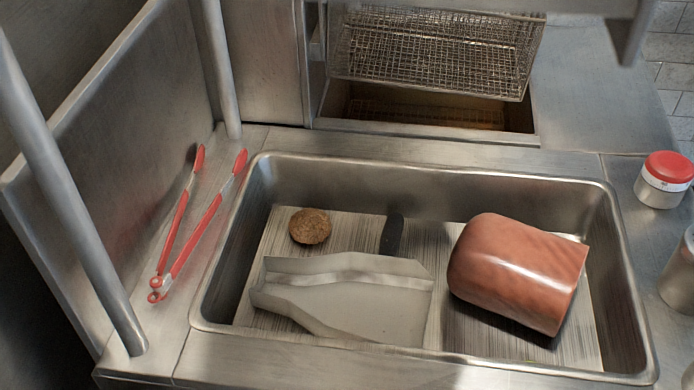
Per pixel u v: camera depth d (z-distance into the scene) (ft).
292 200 3.092
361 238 2.948
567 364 2.438
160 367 2.105
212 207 2.577
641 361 2.125
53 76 2.034
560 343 2.509
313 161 2.907
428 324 2.585
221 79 2.765
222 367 2.102
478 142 2.998
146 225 2.414
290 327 2.584
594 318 2.586
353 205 3.050
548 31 3.815
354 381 2.057
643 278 2.357
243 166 2.846
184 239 2.539
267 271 2.750
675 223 2.567
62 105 1.828
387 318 2.597
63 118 1.789
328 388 2.039
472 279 2.458
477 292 2.491
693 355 2.110
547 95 3.318
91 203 1.989
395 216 2.859
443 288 2.722
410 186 2.911
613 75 3.397
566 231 2.939
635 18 0.954
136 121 2.246
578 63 3.519
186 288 2.353
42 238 1.743
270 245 2.923
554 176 2.777
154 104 2.382
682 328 2.191
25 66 1.888
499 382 2.046
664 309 2.251
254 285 2.749
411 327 2.562
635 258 2.431
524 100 3.444
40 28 1.943
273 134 3.048
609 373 2.054
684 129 5.170
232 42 2.800
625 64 1.007
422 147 2.957
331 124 3.091
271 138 3.025
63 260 1.859
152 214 2.460
